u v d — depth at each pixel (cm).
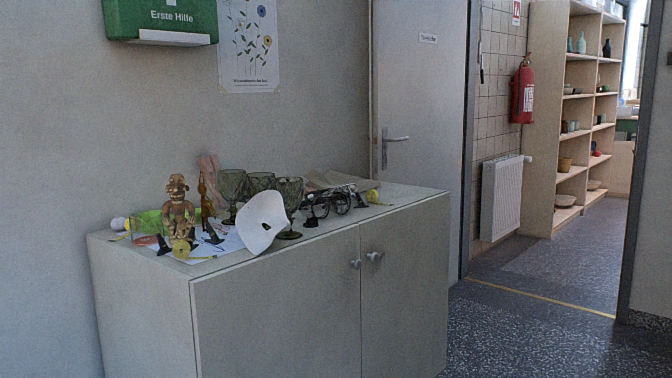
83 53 138.2
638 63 730.7
